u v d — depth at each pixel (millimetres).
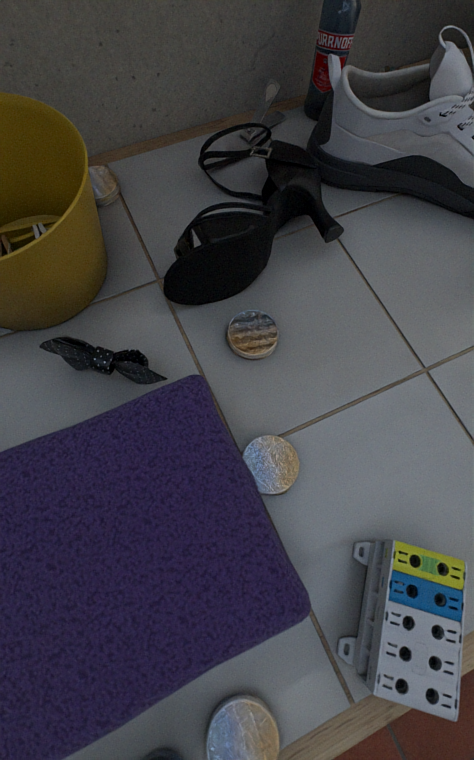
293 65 480
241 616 231
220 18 402
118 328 382
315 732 275
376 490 334
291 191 386
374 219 440
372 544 309
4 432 342
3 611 224
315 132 433
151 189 446
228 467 261
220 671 285
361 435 351
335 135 405
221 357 374
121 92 423
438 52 358
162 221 430
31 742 204
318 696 281
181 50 412
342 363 375
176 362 371
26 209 412
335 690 283
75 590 228
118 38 380
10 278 287
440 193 433
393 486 336
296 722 276
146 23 379
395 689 244
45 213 420
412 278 413
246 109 504
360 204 447
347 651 291
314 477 336
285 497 330
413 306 401
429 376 375
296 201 400
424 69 379
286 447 333
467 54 555
